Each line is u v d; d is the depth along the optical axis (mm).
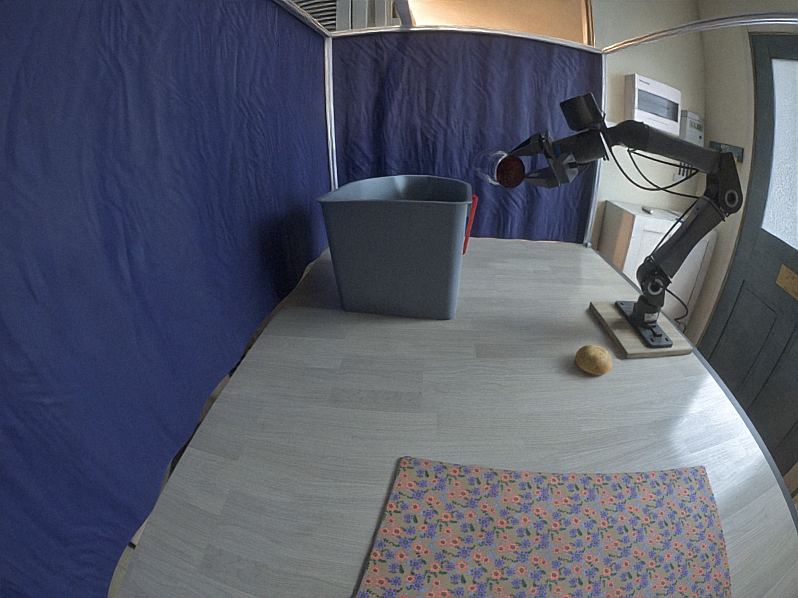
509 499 327
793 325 585
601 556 234
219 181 482
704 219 437
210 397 726
